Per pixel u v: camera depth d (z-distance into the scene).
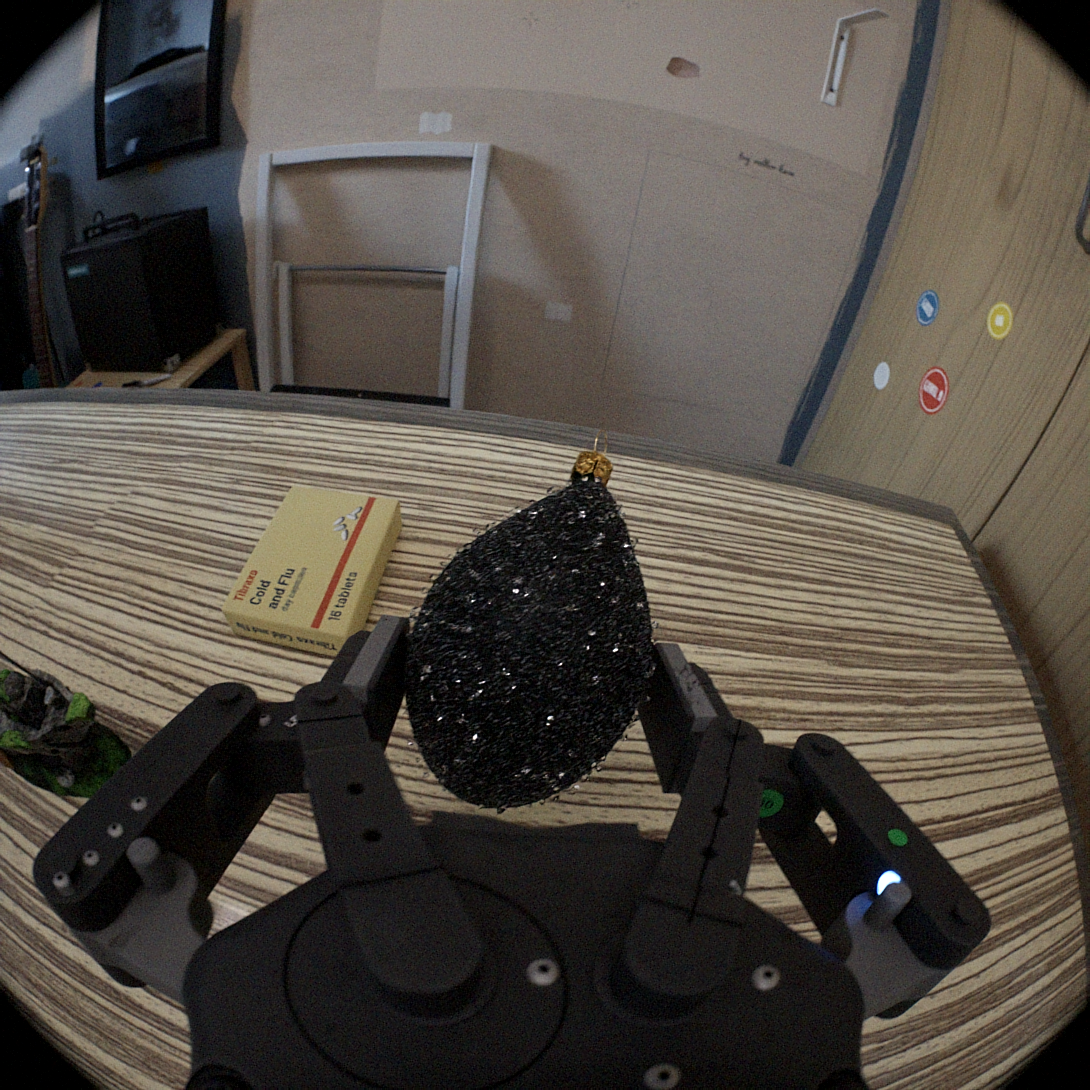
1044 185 0.275
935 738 0.226
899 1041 0.110
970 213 0.419
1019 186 0.316
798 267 0.694
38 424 0.324
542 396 0.916
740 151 0.578
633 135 0.583
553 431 0.378
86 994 0.085
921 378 0.574
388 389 0.922
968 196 0.414
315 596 0.225
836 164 0.559
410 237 0.717
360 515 0.264
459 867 0.059
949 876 0.054
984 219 0.396
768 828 0.092
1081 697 0.272
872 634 0.276
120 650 0.203
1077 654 0.288
